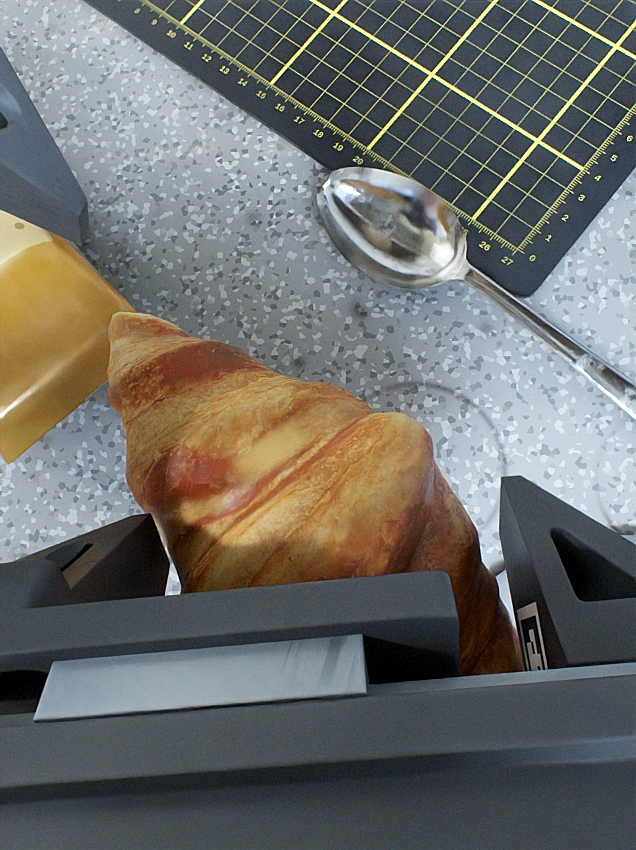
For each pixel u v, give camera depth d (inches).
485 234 10.04
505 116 10.40
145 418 5.82
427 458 5.37
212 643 3.41
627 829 2.59
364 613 3.36
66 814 2.91
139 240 10.72
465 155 10.33
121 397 6.06
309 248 10.40
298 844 2.70
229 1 11.34
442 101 10.56
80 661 3.47
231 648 3.41
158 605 3.57
